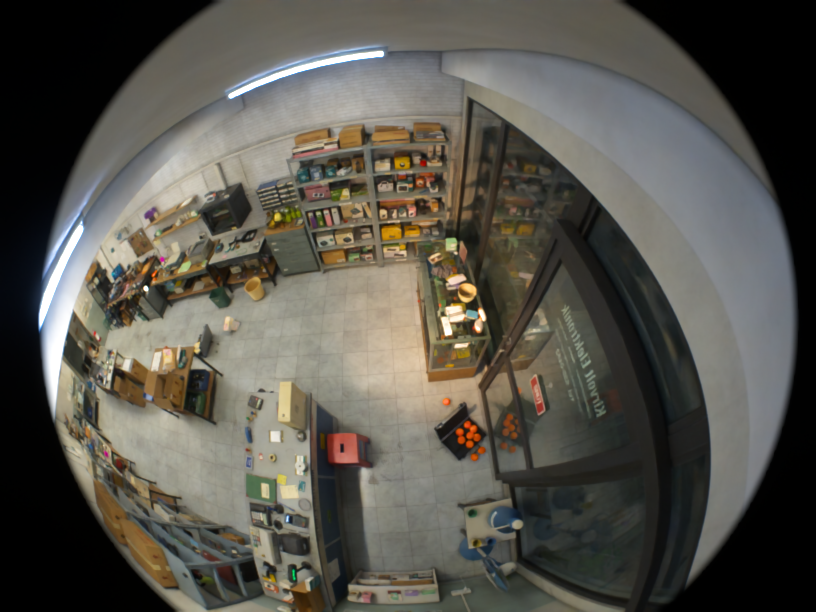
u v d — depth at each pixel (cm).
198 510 179.5
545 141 113.2
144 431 220.1
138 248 275.6
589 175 87.8
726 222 16.8
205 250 307.2
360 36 46.6
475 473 241.1
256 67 49.2
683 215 30.0
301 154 233.0
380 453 253.8
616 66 20.4
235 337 326.6
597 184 84.5
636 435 65.1
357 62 176.3
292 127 230.9
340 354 316.4
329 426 241.4
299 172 252.1
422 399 287.3
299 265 372.4
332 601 106.3
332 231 343.2
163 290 349.4
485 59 96.5
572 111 55.2
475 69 115.4
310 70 171.7
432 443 260.4
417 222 363.8
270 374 298.7
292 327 336.7
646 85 19.3
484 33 38.6
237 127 203.8
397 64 185.5
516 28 23.9
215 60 13.7
